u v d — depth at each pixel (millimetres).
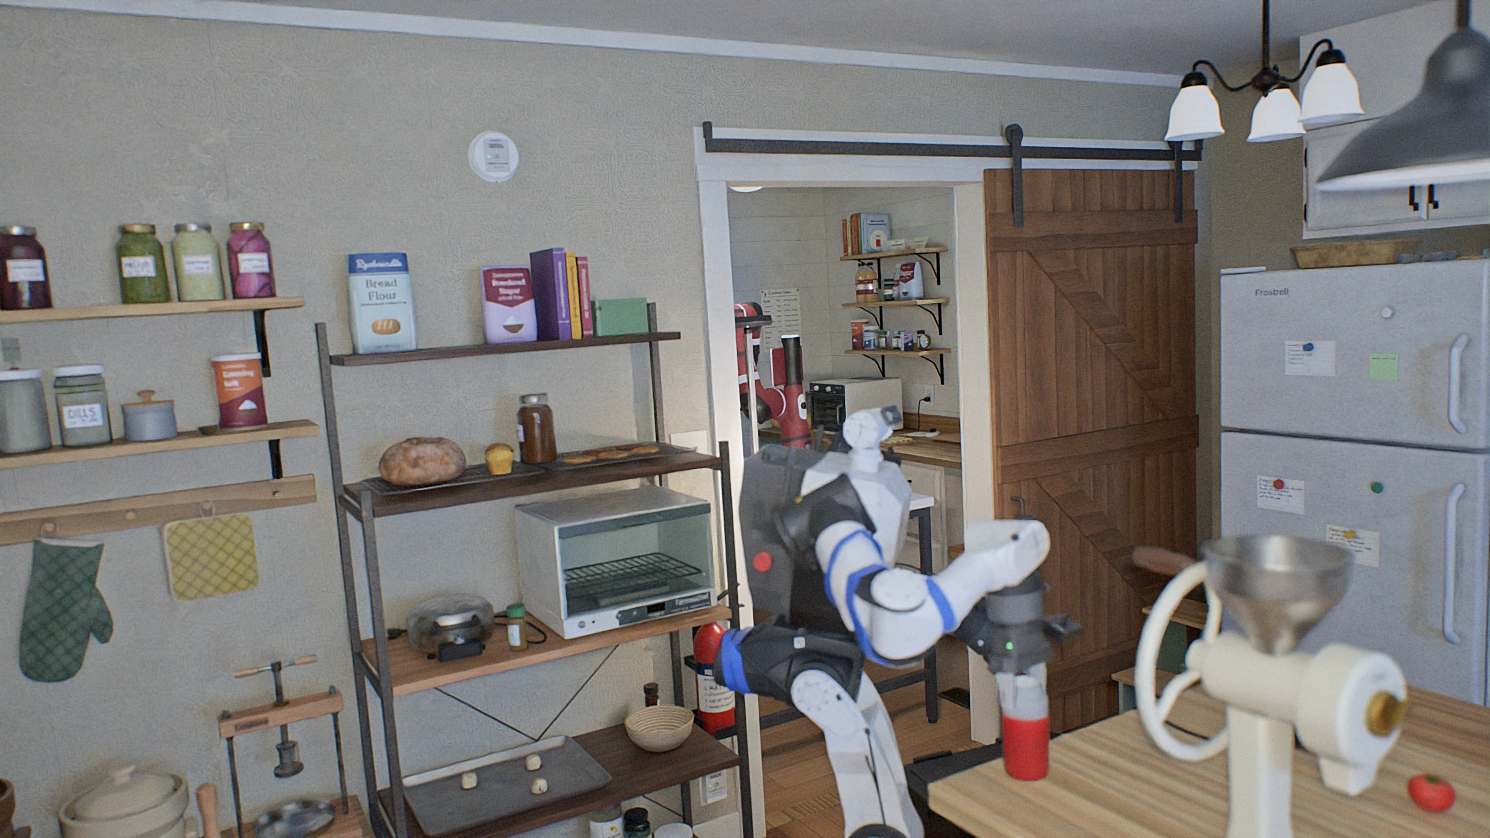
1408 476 2827
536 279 2698
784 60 3089
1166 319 3970
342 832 2361
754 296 6218
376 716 2652
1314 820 1486
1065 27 3082
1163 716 1314
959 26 2992
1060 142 3655
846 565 1563
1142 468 3968
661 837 2778
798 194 6315
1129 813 1537
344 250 2526
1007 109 3546
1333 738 1156
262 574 2491
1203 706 1898
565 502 2752
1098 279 3769
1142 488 3977
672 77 2920
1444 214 3087
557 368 2819
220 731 2276
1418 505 2812
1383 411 2865
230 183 2392
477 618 2396
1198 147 3970
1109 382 3840
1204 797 1570
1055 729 3842
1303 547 1309
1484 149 1190
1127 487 3934
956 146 3382
